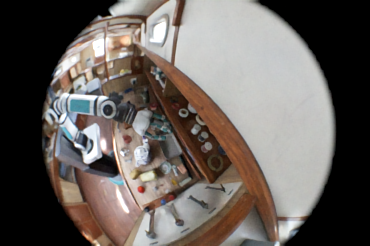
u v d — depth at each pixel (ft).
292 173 0.195
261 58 0.196
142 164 1.834
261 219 0.353
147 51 1.406
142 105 2.785
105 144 3.851
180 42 0.559
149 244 0.204
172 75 0.886
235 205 0.488
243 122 0.485
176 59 0.776
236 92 0.438
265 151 0.387
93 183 2.233
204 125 2.082
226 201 0.597
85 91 3.349
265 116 0.332
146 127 0.876
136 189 1.534
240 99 0.436
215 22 0.203
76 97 0.297
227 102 0.535
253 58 0.231
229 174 1.289
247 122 0.457
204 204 0.652
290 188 0.183
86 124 3.587
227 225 0.307
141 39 1.755
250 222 0.344
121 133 2.111
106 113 0.602
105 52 1.026
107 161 2.424
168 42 0.699
